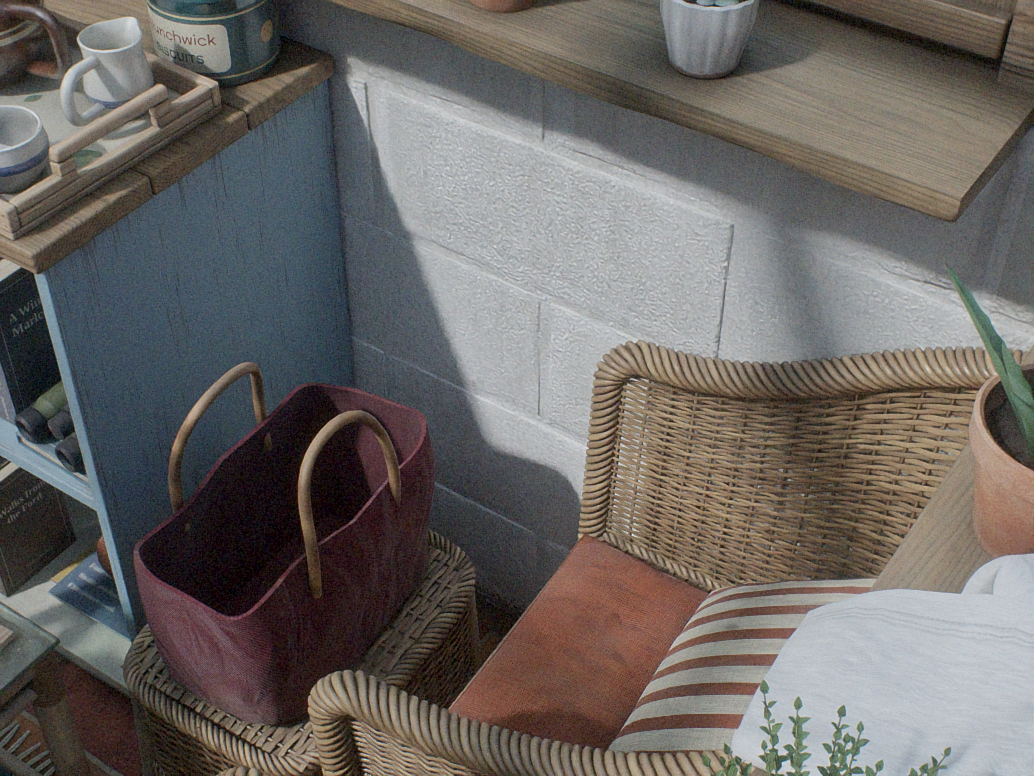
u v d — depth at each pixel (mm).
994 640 791
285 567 1776
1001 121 1204
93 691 2017
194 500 1588
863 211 1386
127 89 1514
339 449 1782
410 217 1751
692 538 1792
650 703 1389
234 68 1596
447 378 1893
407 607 1738
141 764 1935
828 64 1266
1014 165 1277
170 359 1649
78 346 1517
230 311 1706
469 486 1990
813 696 788
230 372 1541
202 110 1550
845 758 616
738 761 619
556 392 1779
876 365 1407
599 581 1611
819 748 756
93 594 2006
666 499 1650
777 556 1607
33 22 1553
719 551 1648
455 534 2074
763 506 1580
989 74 1256
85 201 1459
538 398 1810
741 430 1544
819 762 750
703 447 1581
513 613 2096
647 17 1322
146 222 1530
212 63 1586
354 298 1903
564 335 1715
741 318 1547
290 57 1654
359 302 1902
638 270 1590
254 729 1616
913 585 857
